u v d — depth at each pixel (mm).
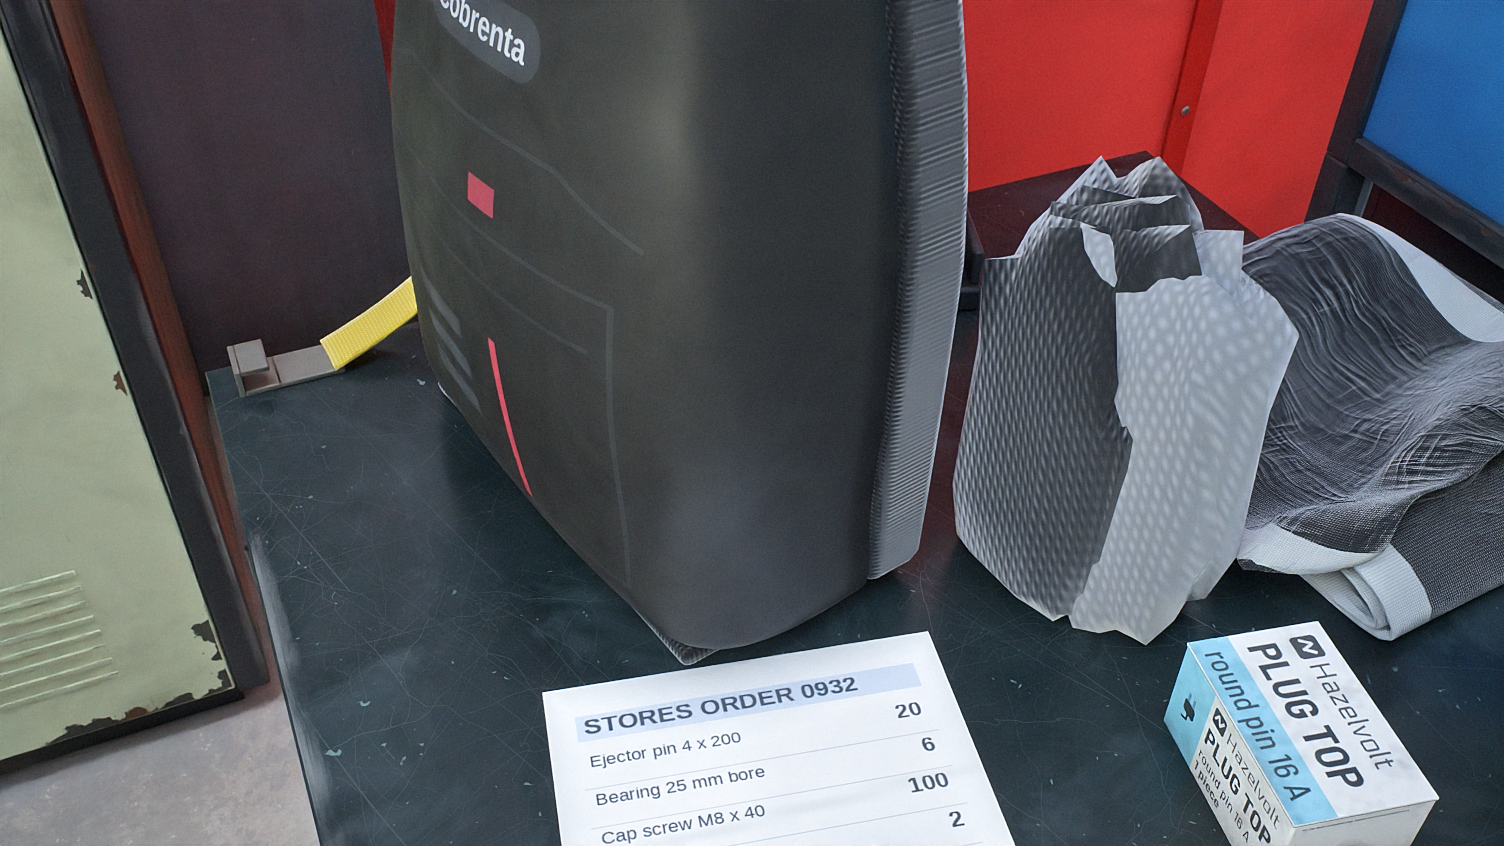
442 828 664
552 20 578
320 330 2343
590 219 595
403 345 949
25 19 1195
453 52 639
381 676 732
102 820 1712
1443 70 1024
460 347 742
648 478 656
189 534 1594
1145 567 714
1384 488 790
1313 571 748
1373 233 935
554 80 585
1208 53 1222
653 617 720
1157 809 678
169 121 2026
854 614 770
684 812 672
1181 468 668
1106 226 662
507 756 695
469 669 737
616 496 681
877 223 607
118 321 1399
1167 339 643
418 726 708
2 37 1201
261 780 1759
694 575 691
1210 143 1300
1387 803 611
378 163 2203
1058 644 756
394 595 776
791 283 598
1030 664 745
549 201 609
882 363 657
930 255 634
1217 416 660
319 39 2044
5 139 1253
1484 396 794
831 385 646
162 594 1636
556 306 632
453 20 634
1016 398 709
